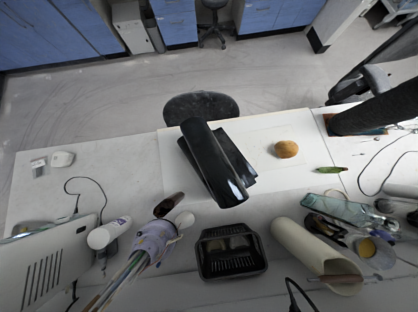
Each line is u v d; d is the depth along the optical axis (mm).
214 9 1260
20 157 461
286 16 1380
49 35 1237
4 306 211
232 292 281
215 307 248
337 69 1471
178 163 431
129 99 1475
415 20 493
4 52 1323
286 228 326
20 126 1443
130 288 332
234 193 234
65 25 1180
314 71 1475
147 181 426
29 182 439
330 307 221
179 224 375
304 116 453
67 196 424
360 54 1506
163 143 448
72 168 445
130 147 455
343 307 218
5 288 215
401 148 422
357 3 1087
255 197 404
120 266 374
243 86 1462
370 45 1530
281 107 1387
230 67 1527
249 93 1439
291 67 1498
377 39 1546
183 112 524
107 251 376
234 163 383
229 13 1617
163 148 444
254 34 1566
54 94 1525
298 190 404
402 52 652
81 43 1343
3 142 1406
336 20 1257
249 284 295
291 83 1450
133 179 429
